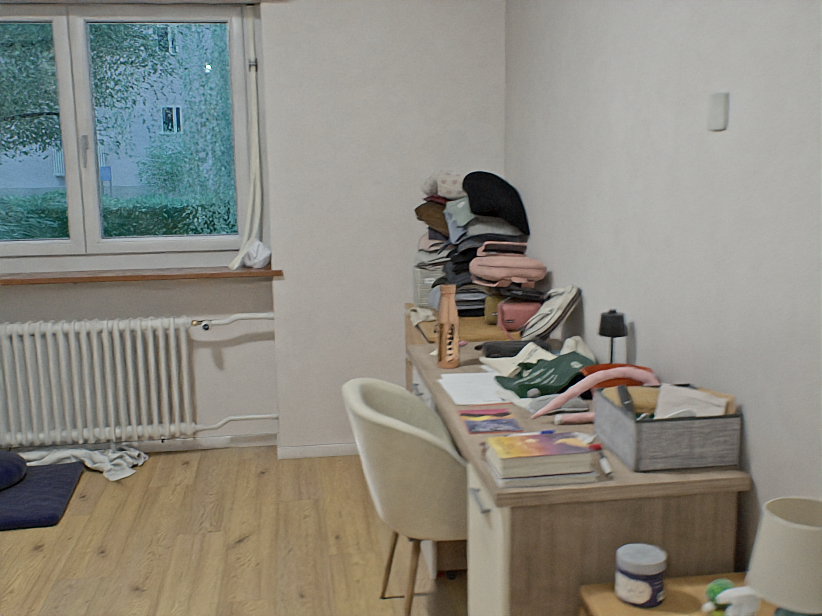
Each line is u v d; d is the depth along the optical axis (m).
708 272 2.303
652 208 2.642
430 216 4.189
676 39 2.437
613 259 2.977
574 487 2.040
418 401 3.016
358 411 2.581
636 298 2.791
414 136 4.337
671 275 2.527
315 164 4.297
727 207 2.190
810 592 1.611
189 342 4.592
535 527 2.062
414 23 4.245
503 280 3.607
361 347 4.484
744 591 1.610
